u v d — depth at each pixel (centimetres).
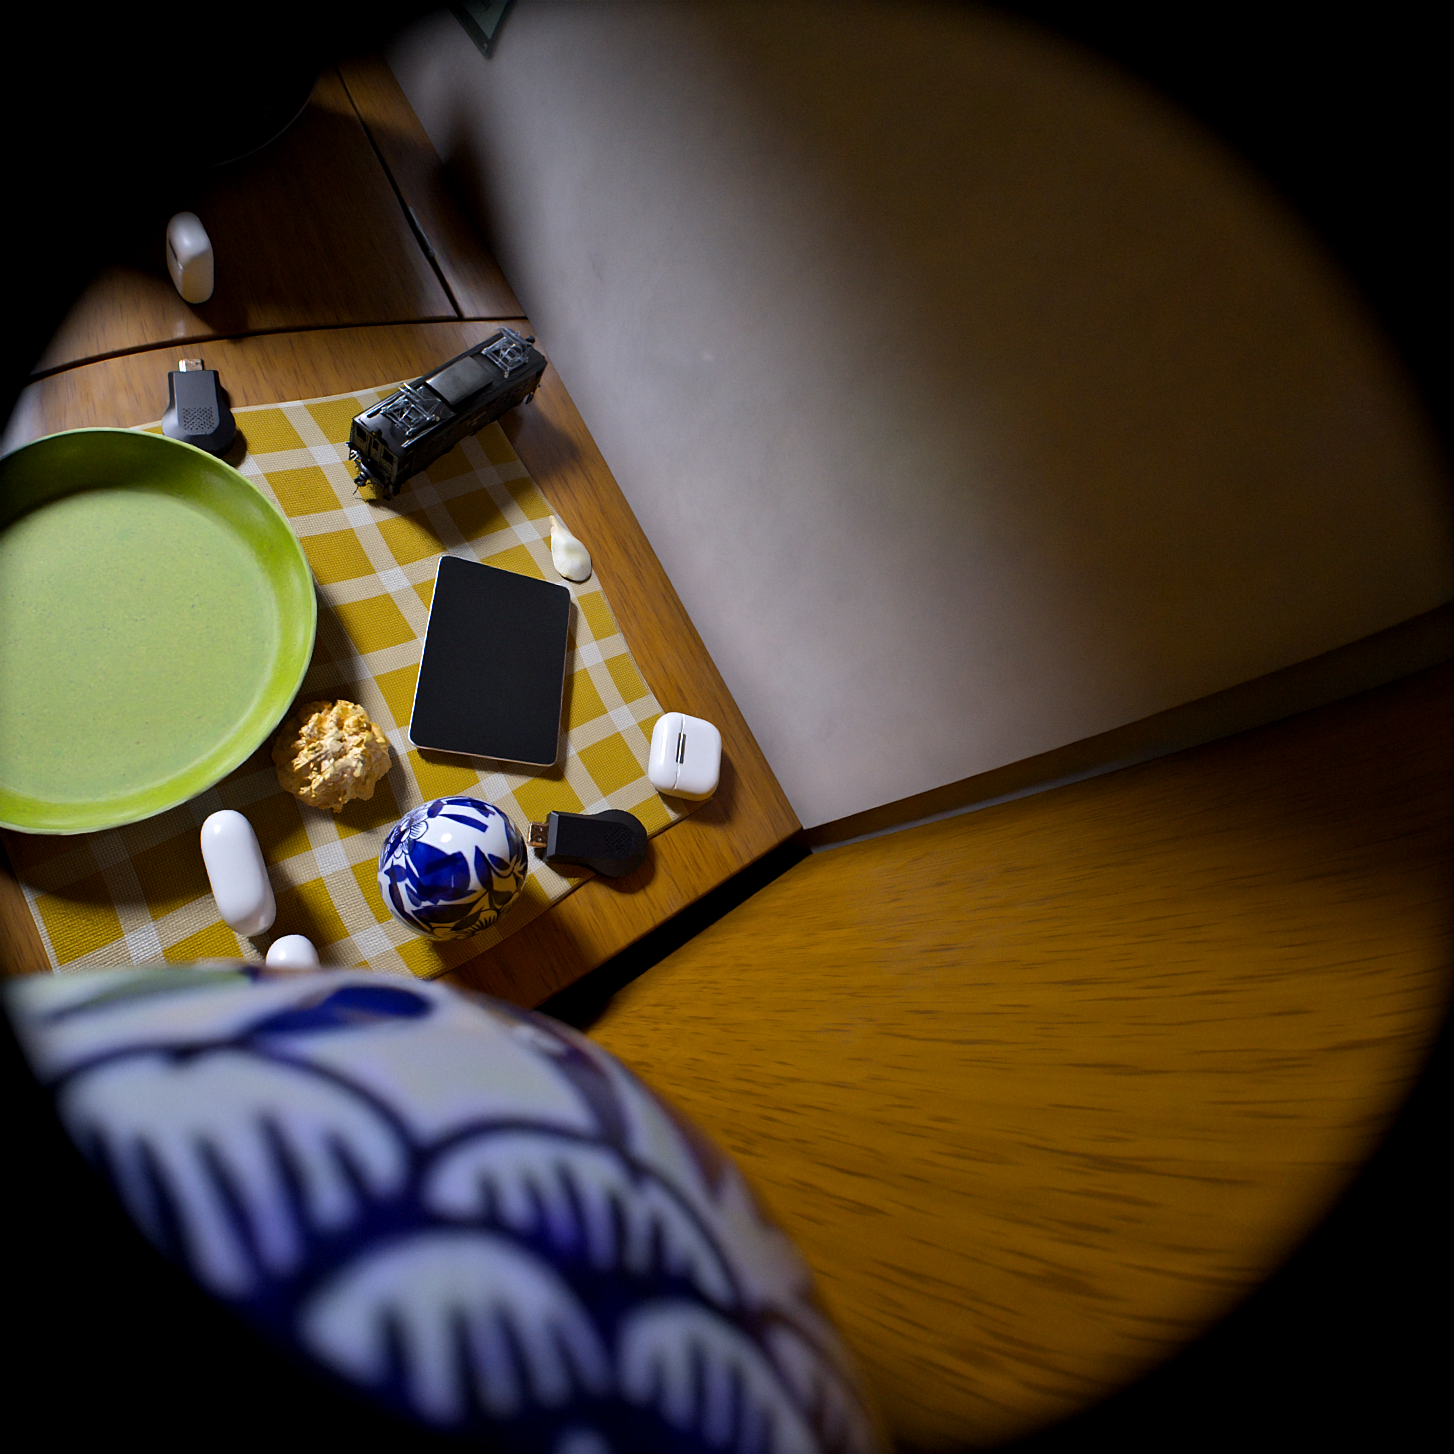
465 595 38.8
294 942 26.3
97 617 28.7
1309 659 23.1
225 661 31.3
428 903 26.7
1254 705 25.1
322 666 34.3
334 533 36.7
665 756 40.7
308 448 37.4
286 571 33.1
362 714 33.3
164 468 31.3
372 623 36.3
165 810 26.2
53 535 28.4
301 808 31.7
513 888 28.6
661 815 41.6
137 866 27.2
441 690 36.4
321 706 32.2
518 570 42.1
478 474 42.8
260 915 26.0
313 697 33.6
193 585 31.5
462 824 27.2
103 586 29.2
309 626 31.9
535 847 36.5
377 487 38.9
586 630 43.2
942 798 38.5
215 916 28.3
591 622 43.5
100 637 28.6
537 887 36.4
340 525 37.0
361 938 31.2
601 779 40.4
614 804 40.3
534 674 39.5
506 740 37.3
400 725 35.4
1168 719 27.9
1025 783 34.2
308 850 31.3
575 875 37.7
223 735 30.3
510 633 39.5
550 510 44.7
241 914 25.4
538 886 36.4
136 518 30.8
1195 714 26.9
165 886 27.6
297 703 33.1
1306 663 23.2
